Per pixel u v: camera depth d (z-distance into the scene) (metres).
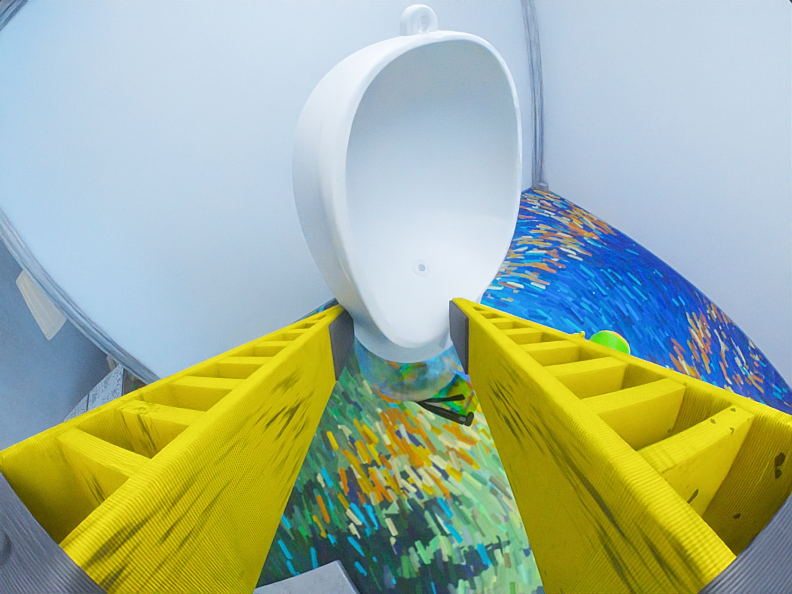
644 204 0.428
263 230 0.422
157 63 0.198
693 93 0.211
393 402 0.418
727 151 0.210
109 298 0.325
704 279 0.360
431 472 0.344
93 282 0.295
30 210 0.173
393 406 0.414
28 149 0.131
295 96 0.325
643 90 0.291
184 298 0.407
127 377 0.749
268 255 0.451
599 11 0.246
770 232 0.187
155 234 0.327
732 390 0.254
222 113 0.289
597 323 0.412
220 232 0.385
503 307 0.476
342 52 0.311
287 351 0.054
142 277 0.346
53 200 0.197
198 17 0.187
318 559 0.288
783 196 0.139
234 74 0.265
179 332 0.433
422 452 0.363
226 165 0.335
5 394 0.407
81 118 0.172
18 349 0.574
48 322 0.404
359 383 0.449
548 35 0.369
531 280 0.496
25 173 0.143
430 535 0.291
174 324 0.420
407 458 0.362
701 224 0.324
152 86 0.213
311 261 0.501
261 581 0.267
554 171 0.600
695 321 0.350
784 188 0.132
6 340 0.502
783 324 0.194
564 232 0.551
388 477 0.350
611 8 0.224
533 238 0.559
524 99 0.498
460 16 0.332
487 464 0.333
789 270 0.164
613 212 0.511
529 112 0.525
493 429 0.054
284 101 0.322
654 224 0.427
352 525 0.315
